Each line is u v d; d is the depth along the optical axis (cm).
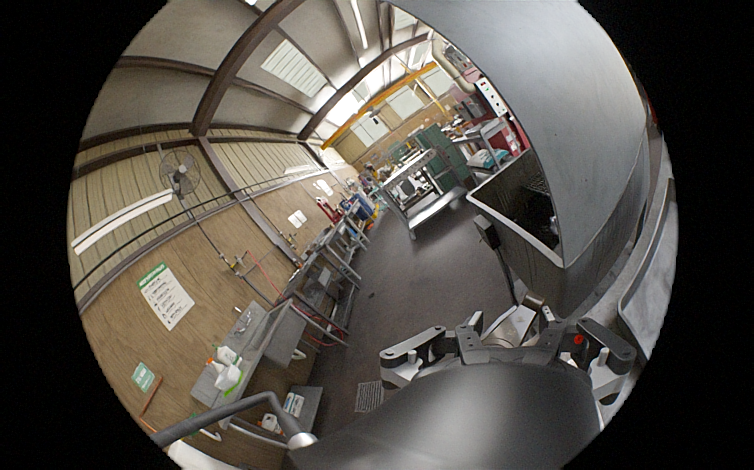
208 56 93.1
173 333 63.6
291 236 287.6
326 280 231.6
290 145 550.5
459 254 174.6
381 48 439.5
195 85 120.0
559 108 10.6
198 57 77.3
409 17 282.5
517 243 39.8
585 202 13.7
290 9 94.3
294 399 96.1
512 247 45.8
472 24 9.3
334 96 558.9
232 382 62.2
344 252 396.5
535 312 8.6
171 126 129.2
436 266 187.8
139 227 71.6
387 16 260.4
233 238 189.3
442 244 212.0
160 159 113.6
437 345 10.0
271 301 183.7
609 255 15.6
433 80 821.0
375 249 358.6
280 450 52.8
